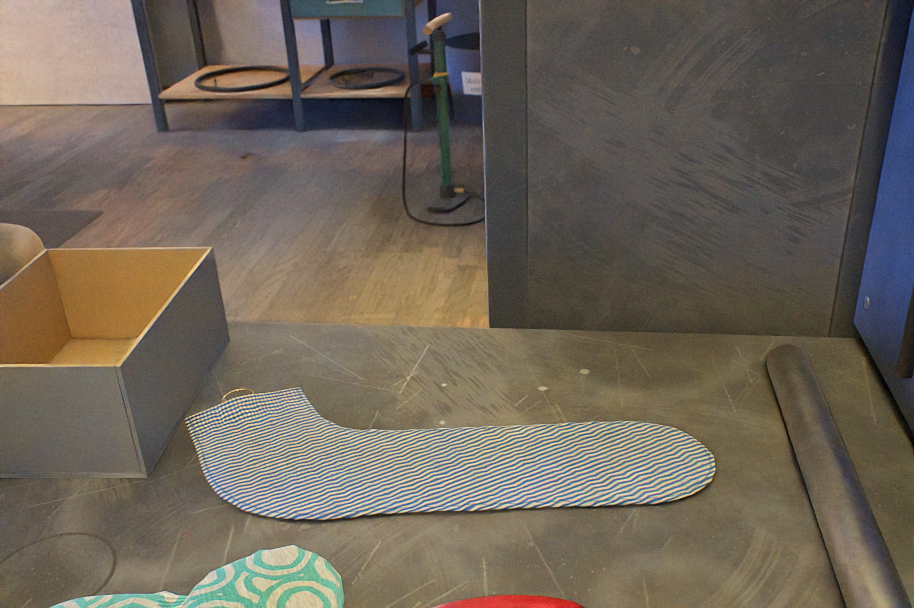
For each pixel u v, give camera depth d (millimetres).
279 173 3656
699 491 481
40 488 511
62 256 630
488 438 528
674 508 470
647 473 492
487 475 497
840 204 581
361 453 521
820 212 585
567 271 630
